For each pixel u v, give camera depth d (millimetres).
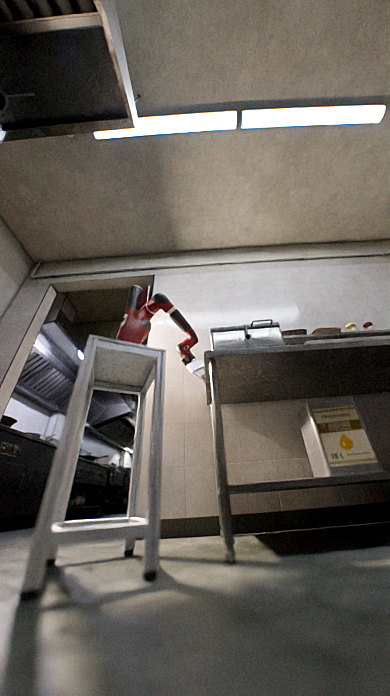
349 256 2768
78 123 1266
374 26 1520
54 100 1273
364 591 451
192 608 437
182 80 1706
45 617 424
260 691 235
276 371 1329
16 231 2593
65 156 2054
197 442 1606
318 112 1835
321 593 460
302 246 2922
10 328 2309
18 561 888
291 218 2664
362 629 327
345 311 2252
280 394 1633
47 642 343
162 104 1812
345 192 2444
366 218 2696
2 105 1241
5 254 2497
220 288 2514
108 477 4810
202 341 2109
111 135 1893
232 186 2353
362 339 1190
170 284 2587
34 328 2387
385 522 1272
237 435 1622
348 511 1338
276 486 846
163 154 2094
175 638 341
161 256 2911
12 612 448
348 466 939
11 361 2069
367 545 810
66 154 2042
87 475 3633
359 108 1829
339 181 2352
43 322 2534
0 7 937
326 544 884
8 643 342
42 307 2531
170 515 1367
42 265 2928
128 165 2148
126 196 2374
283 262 2740
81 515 4803
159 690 244
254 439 1601
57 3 946
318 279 2541
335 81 1743
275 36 1546
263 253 2861
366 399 1729
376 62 1663
